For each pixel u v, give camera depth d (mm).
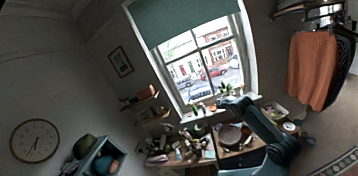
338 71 245
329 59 264
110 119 853
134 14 673
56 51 469
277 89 854
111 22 664
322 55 304
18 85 214
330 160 427
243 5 557
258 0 506
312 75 413
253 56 758
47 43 397
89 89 726
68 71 560
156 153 1076
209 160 762
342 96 707
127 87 989
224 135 897
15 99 192
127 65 854
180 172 1096
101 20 658
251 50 751
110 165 498
